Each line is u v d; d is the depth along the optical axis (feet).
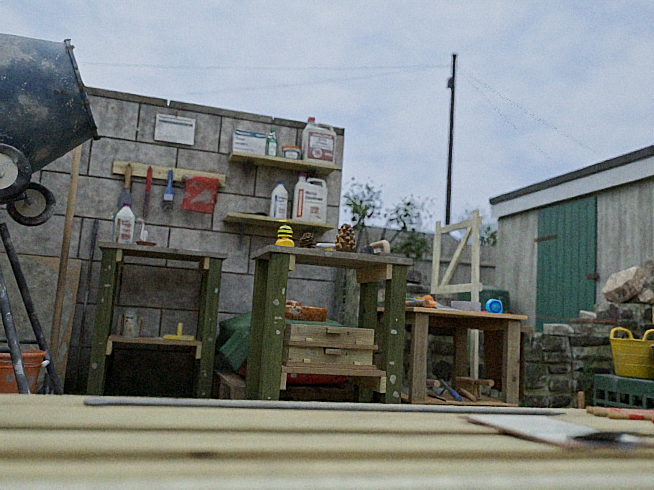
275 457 2.153
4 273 9.957
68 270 10.290
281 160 11.143
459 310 8.917
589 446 2.559
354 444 2.359
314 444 2.307
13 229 10.211
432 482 1.750
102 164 10.739
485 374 10.032
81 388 10.269
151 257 10.576
